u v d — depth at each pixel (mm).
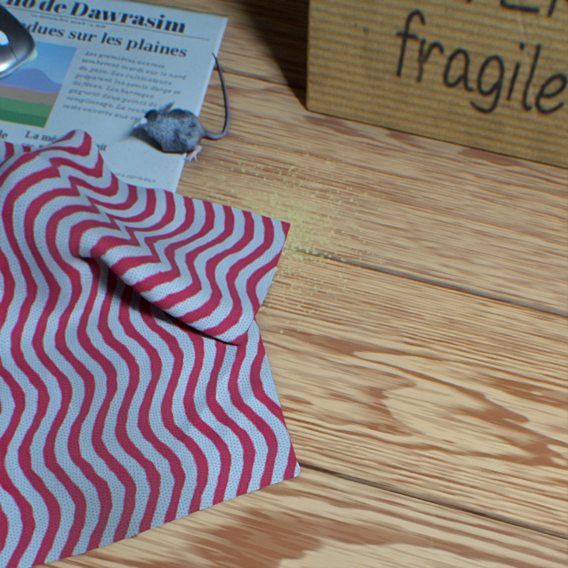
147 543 531
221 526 538
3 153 686
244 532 536
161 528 536
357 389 591
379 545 534
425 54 666
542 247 658
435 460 566
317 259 646
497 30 641
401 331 616
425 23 651
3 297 593
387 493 552
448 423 580
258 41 766
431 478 559
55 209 569
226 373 591
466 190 685
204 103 726
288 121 718
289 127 715
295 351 605
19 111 713
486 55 655
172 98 726
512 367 604
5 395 577
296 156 698
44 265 576
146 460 557
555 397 592
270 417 576
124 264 576
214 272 624
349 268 643
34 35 760
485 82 669
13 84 728
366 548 533
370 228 663
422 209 674
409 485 556
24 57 730
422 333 616
